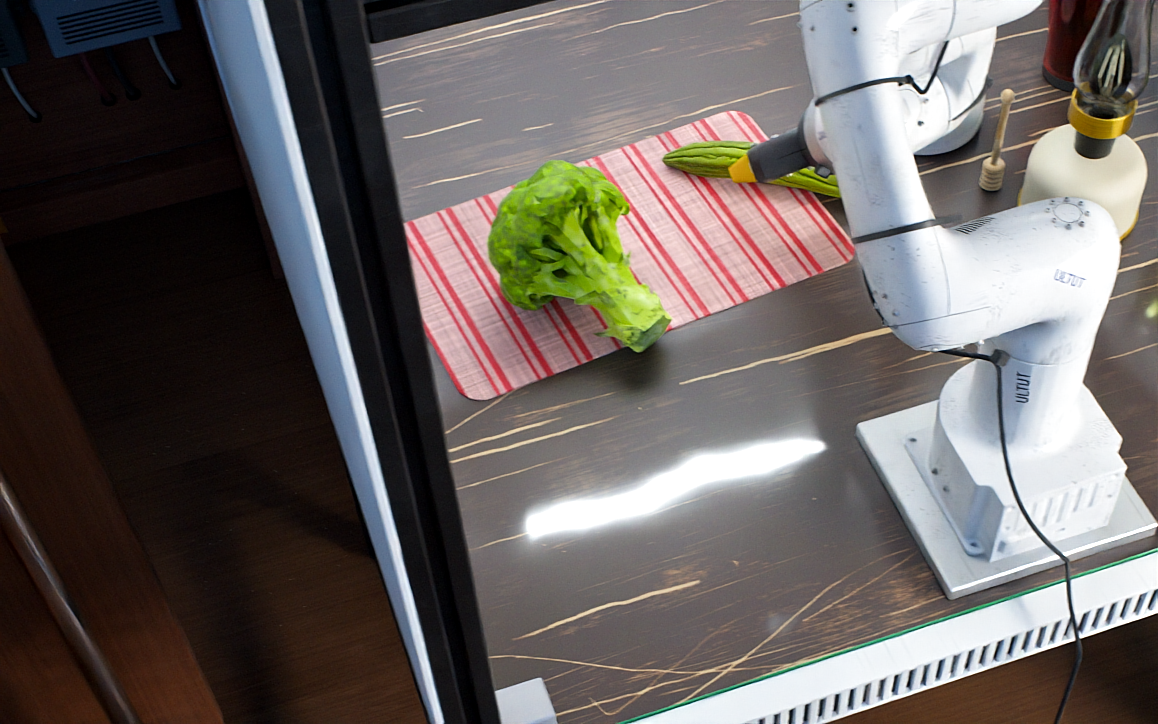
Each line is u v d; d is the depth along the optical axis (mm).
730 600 1302
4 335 1508
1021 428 1243
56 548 1751
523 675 1266
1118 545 1320
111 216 2840
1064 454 1263
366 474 982
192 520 2468
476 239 1539
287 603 2377
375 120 737
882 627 1284
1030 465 1258
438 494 957
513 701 1211
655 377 1438
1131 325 1460
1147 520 1318
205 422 2578
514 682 1263
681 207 1558
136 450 2548
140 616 1886
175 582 2403
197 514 2474
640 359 1451
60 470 1664
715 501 1358
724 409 1415
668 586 1311
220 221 2838
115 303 2731
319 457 2532
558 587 1313
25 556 1556
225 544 2440
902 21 1069
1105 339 1451
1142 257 1508
